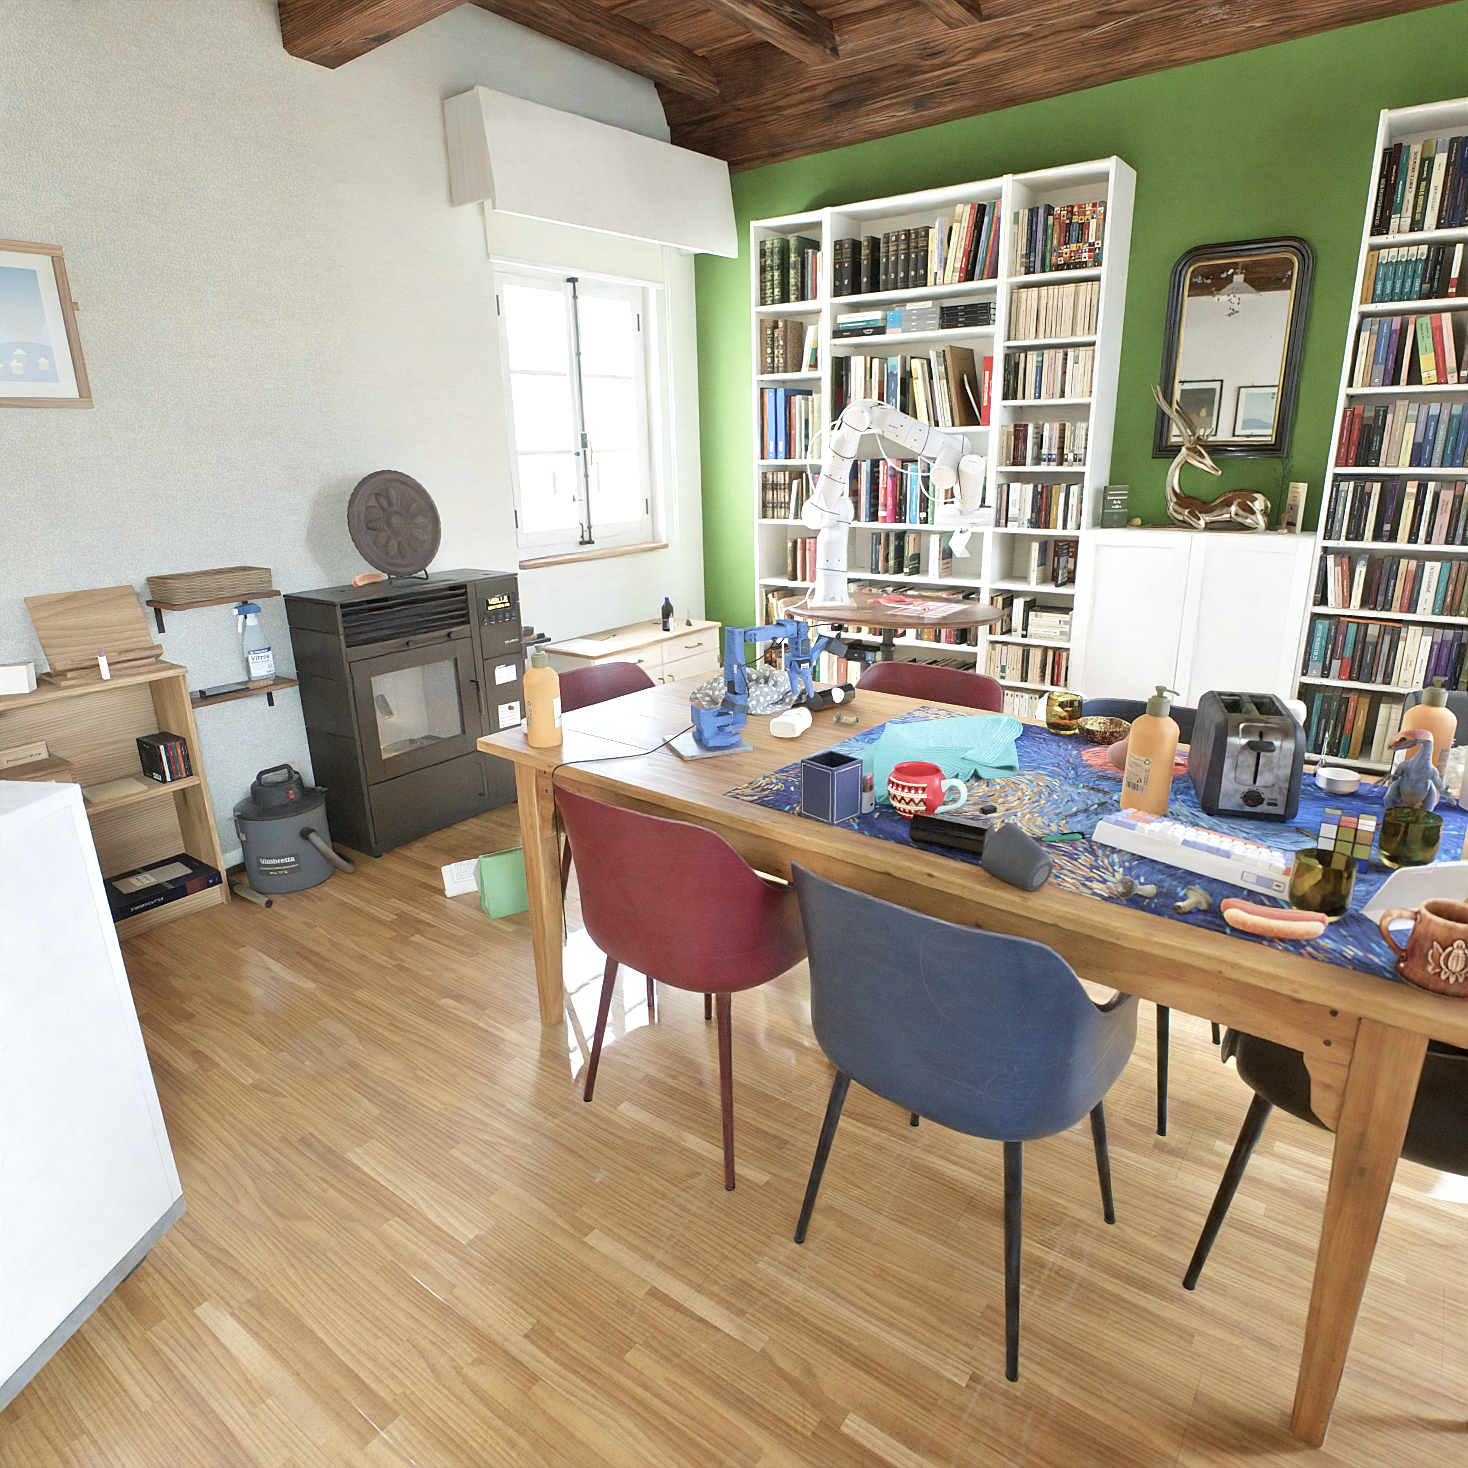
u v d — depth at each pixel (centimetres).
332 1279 167.7
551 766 205.9
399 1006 250.8
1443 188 285.1
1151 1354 150.4
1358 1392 143.0
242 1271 169.5
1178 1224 175.4
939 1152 195.1
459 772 359.9
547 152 361.9
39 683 270.0
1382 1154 119.5
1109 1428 139.1
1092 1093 139.3
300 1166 194.7
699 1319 158.7
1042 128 368.2
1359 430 313.8
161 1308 162.2
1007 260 362.7
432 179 353.7
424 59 342.8
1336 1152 123.2
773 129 420.6
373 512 331.2
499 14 339.1
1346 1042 120.0
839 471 361.8
